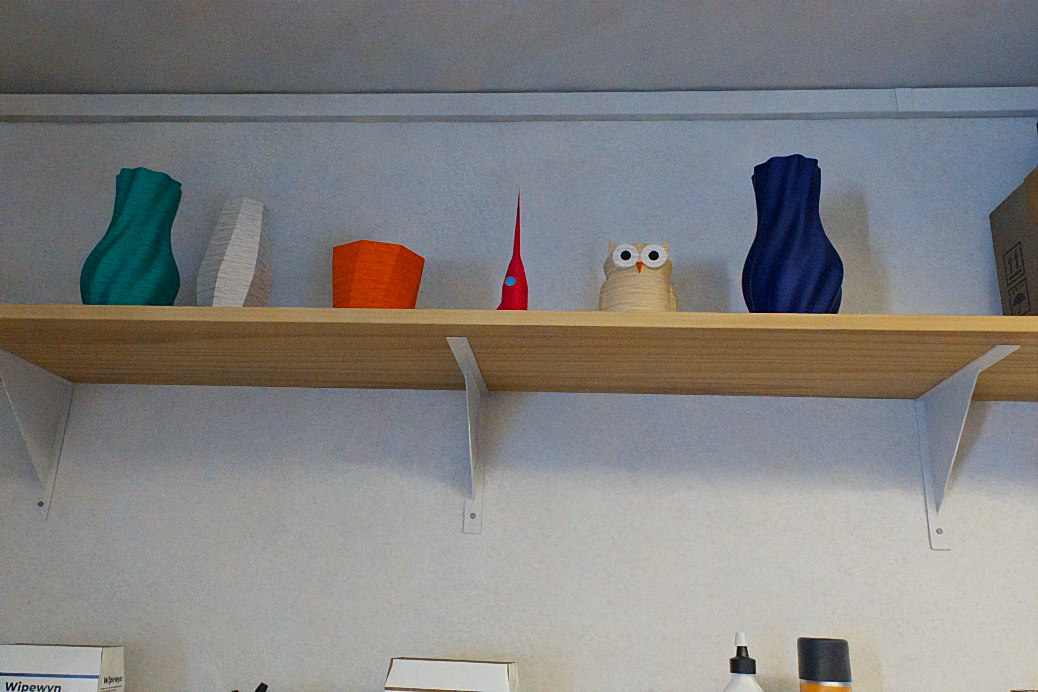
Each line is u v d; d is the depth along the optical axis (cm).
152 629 113.2
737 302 121.5
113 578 115.6
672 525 112.7
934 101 126.8
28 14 120.6
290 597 113.2
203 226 131.0
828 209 124.9
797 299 96.4
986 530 109.9
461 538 114.0
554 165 130.2
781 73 126.3
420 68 128.3
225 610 113.3
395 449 118.4
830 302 96.9
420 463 117.5
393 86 132.9
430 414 119.5
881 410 115.5
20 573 116.7
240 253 104.2
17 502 119.7
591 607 110.3
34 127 138.5
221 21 120.1
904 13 113.5
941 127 127.6
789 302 96.9
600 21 116.9
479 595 111.7
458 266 126.1
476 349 101.7
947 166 125.7
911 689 104.9
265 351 105.8
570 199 128.2
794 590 109.2
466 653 109.6
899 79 126.7
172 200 113.7
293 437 119.9
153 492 118.8
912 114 127.3
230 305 102.3
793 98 128.6
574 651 108.8
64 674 99.4
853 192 125.4
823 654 95.0
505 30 119.4
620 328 92.6
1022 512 110.3
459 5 115.0
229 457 119.6
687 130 130.4
